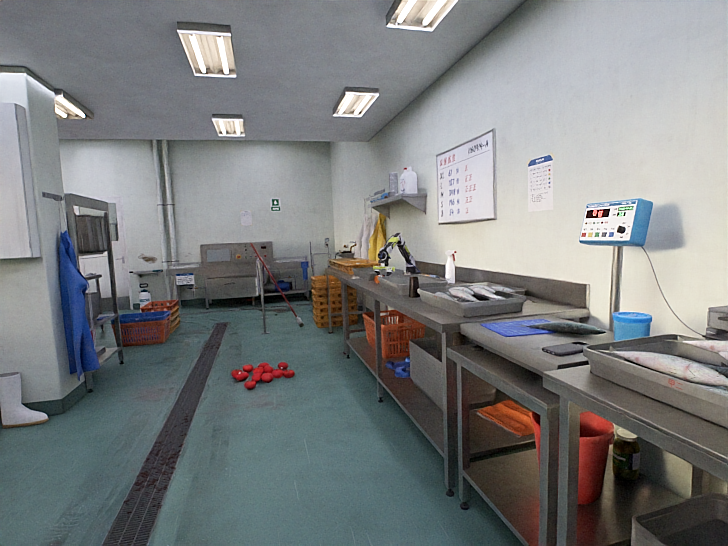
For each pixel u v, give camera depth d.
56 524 1.784
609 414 0.910
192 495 1.973
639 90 1.628
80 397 3.283
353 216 6.772
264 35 2.526
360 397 3.108
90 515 1.841
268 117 4.265
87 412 3.010
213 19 2.309
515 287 2.482
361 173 6.075
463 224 3.145
